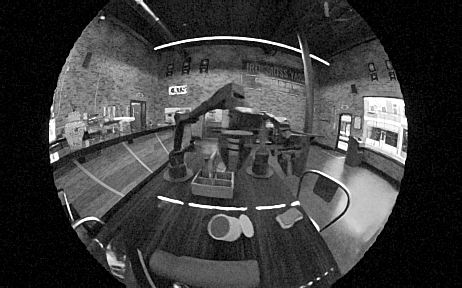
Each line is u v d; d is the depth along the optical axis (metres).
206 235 0.285
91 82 1.253
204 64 5.244
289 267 0.127
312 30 2.202
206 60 5.199
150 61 4.276
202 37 2.590
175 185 0.563
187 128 4.097
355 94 2.472
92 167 0.573
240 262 0.146
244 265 0.133
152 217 0.306
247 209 0.428
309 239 0.209
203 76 5.402
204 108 0.350
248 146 0.270
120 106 3.068
